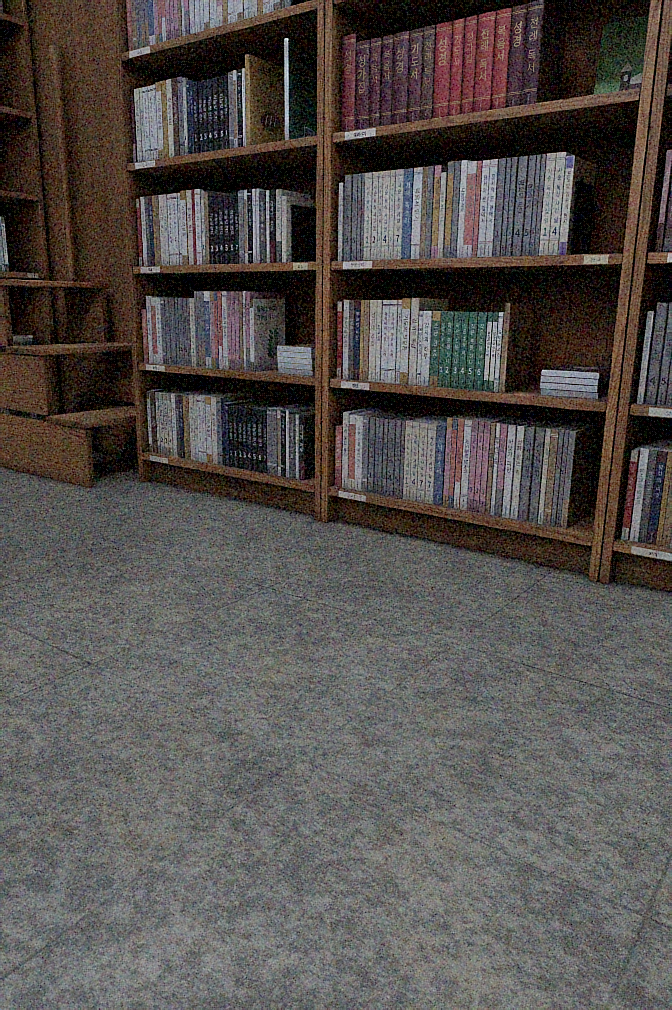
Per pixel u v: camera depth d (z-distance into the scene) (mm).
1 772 977
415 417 1983
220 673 1245
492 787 960
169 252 2296
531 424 1759
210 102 2083
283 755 1022
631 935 737
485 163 1664
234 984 678
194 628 1415
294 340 2415
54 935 728
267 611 1498
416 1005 660
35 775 972
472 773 988
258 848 847
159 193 2410
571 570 1752
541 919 754
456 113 1679
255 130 2037
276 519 2134
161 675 1236
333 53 1806
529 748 1045
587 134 1730
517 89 1591
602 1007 660
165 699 1162
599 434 1900
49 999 661
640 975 693
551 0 1738
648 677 1251
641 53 1650
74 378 3041
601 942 728
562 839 868
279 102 2093
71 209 2965
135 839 859
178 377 2601
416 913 760
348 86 1823
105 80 2709
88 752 1023
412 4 1771
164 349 2393
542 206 1610
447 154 1980
